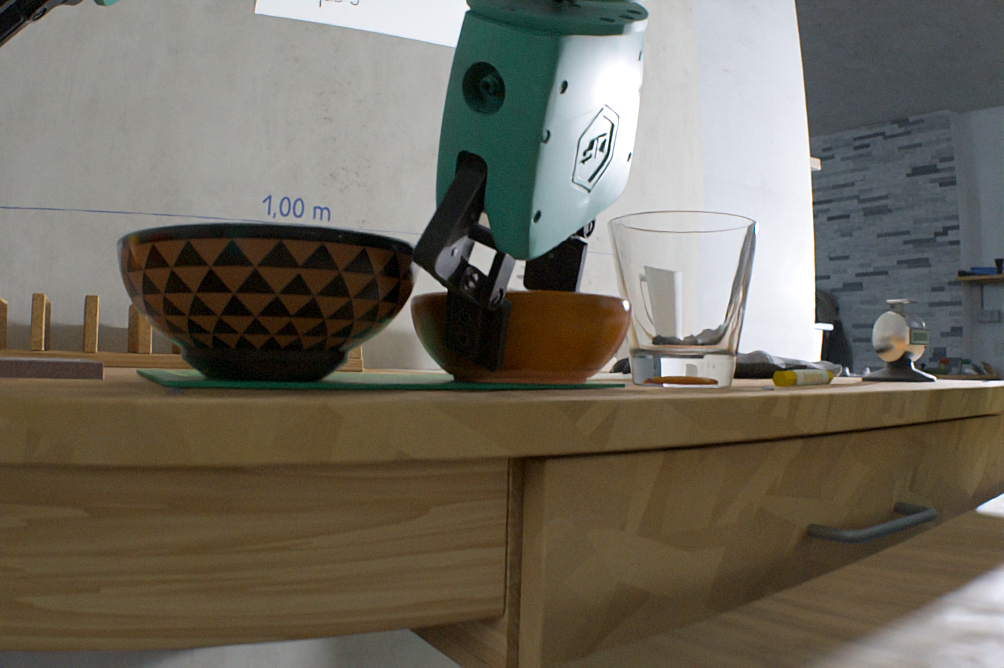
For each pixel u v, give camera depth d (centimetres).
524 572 34.0
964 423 51.9
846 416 41.1
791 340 127.6
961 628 23.3
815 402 39.6
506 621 34.3
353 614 30.8
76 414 22.6
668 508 36.3
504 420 30.2
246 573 28.7
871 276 489.3
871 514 45.2
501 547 34.2
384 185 92.2
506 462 34.3
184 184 80.7
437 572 32.6
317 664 87.3
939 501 50.0
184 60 80.2
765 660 22.8
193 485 27.8
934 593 27.8
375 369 86.2
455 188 31.2
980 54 335.2
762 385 52.4
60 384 30.7
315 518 30.1
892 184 471.5
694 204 116.5
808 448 41.6
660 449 37.0
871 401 42.4
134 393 27.1
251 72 84.1
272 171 85.6
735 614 27.8
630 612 35.2
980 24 300.7
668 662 23.3
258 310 30.7
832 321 508.0
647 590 35.7
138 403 23.7
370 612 31.1
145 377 42.5
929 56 352.5
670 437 34.3
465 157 31.6
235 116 83.3
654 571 35.9
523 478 34.7
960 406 48.7
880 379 62.5
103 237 76.3
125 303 77.6
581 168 32.8
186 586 27.5
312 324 32.0
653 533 35.8
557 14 28.2
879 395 42.9
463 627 37.7
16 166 71.2
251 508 28.8
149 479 26.9
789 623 26.3
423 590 32.3
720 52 120.8
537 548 33.2
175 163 80.1
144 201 78.5
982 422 53.7
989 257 419.5
